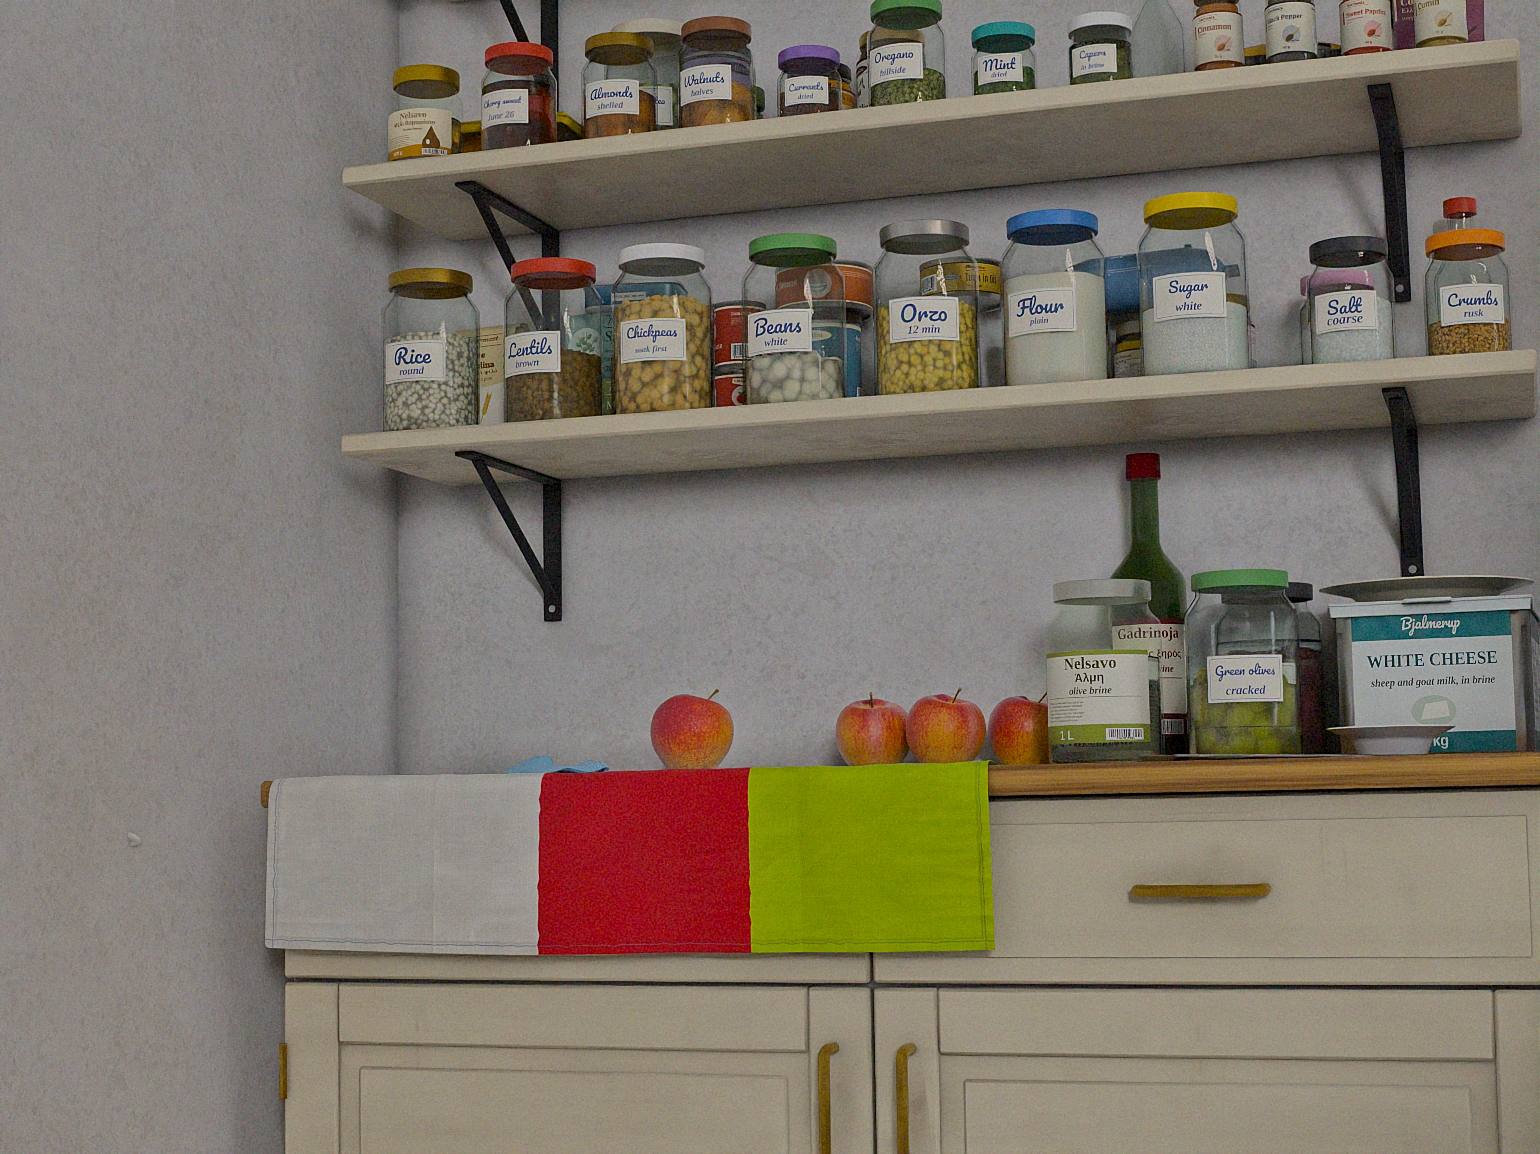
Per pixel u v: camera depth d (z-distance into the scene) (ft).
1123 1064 6.267
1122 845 6.296
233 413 7.347
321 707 7.799
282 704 7.555
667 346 7.291
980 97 6.986
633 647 8.070
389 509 8.335
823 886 6.445
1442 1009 6.006
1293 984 6.137
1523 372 6.435
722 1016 6.610
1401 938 6.048
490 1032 6.826
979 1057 6.390
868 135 7.172
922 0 7.217
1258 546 7.437
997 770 6.339
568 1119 6.736
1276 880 6.161
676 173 7.564
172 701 6.940
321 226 7.948
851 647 7.827
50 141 6.474
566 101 8.336
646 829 6.619
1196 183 7.602
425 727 8.290
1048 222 7.005
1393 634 6.690
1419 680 6.653
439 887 6.794
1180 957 6.226
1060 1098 6.301
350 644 8.012
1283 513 7.421
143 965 6.727
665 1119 6.644
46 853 6.311
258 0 7.604
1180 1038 6.208
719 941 6.522
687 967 6.654
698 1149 6.606
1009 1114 6.340
